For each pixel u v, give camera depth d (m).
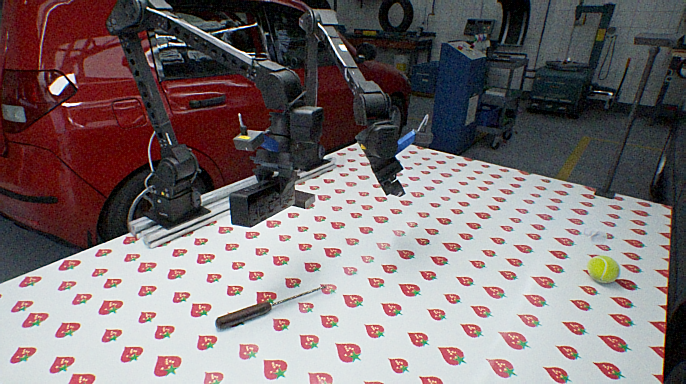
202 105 2.022
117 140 1.758
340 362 0.713
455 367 0.706
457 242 1.089
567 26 5.673
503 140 3.971
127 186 1.875
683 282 1.195
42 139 1.595
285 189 0.837
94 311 0.824
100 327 0.783
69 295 0.869
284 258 1.008
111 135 1.731
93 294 0.873
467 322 0.809
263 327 0.789
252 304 0.850
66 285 0.900
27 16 1.573
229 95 2.195
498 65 3.707
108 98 1.718
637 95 1.232
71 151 1.638
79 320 0.800
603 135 4.572
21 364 0.700
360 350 0.739
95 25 1.719
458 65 3.465
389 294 0.886
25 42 1.563
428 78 6.235
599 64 5.589
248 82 2.300
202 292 0.884
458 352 0.737
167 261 0.990
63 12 1.637
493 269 0.977
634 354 0.738
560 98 5.194
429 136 0.923
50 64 1.585
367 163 1.643
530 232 1.144
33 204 1.689
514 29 6.071
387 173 0.942
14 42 1.572
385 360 0.718
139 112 1.816
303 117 0.789
